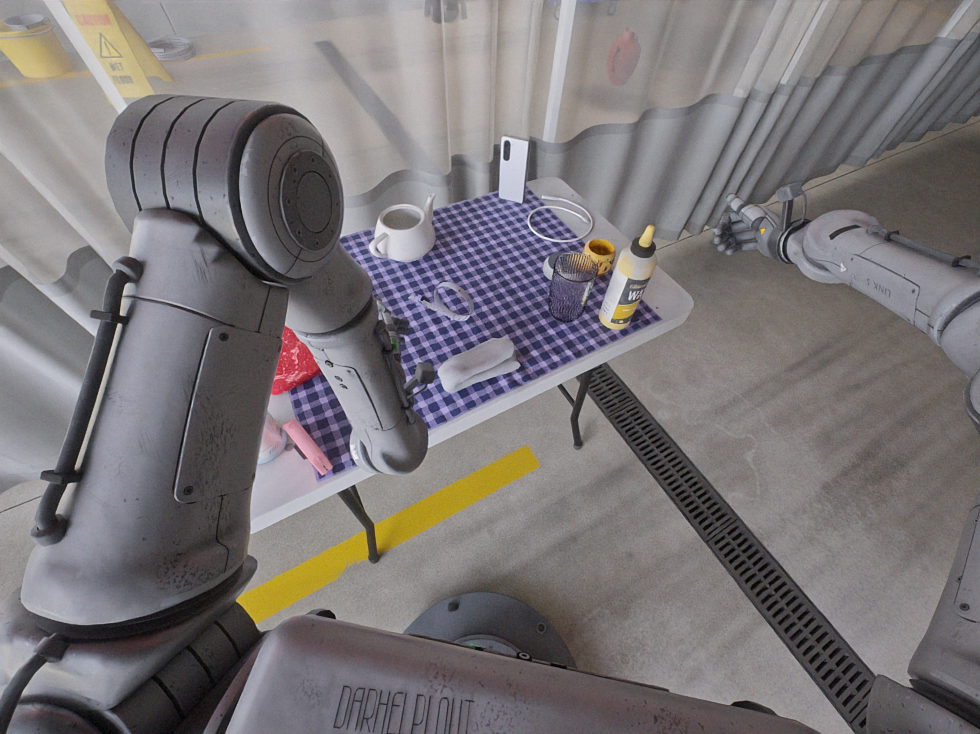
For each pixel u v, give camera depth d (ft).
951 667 0.717
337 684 0.567
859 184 8.353
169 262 0.631
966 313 1.119
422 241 2.819
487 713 0.556
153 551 0.613
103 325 0.616
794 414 5.190
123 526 0.596
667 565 4.124
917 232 7.500
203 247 0.640
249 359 0.724
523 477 4.579
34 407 3.572
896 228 7.543
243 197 0.625
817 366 5.642
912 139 8.955
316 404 2.276
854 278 1.581
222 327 0.664
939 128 9.278
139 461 0.610
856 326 6.100
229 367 0.684
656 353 5.655
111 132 0.640
